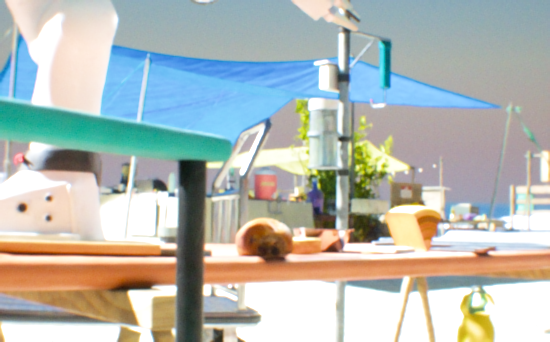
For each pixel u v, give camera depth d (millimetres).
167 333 943
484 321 3027
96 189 1267
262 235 1340
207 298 3097
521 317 5122
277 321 4855
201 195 594
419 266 1294
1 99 425
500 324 4755
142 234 9738
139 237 9837
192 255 589
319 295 6743
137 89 11271
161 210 9534
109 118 500
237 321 2626
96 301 972
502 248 1717
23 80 10596
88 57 1207
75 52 1194
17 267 851
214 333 3149
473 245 1780
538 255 1548
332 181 13565
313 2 1318
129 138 514
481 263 1410
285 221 9789
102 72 1253
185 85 11518
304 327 4588
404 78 11455
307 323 4781
